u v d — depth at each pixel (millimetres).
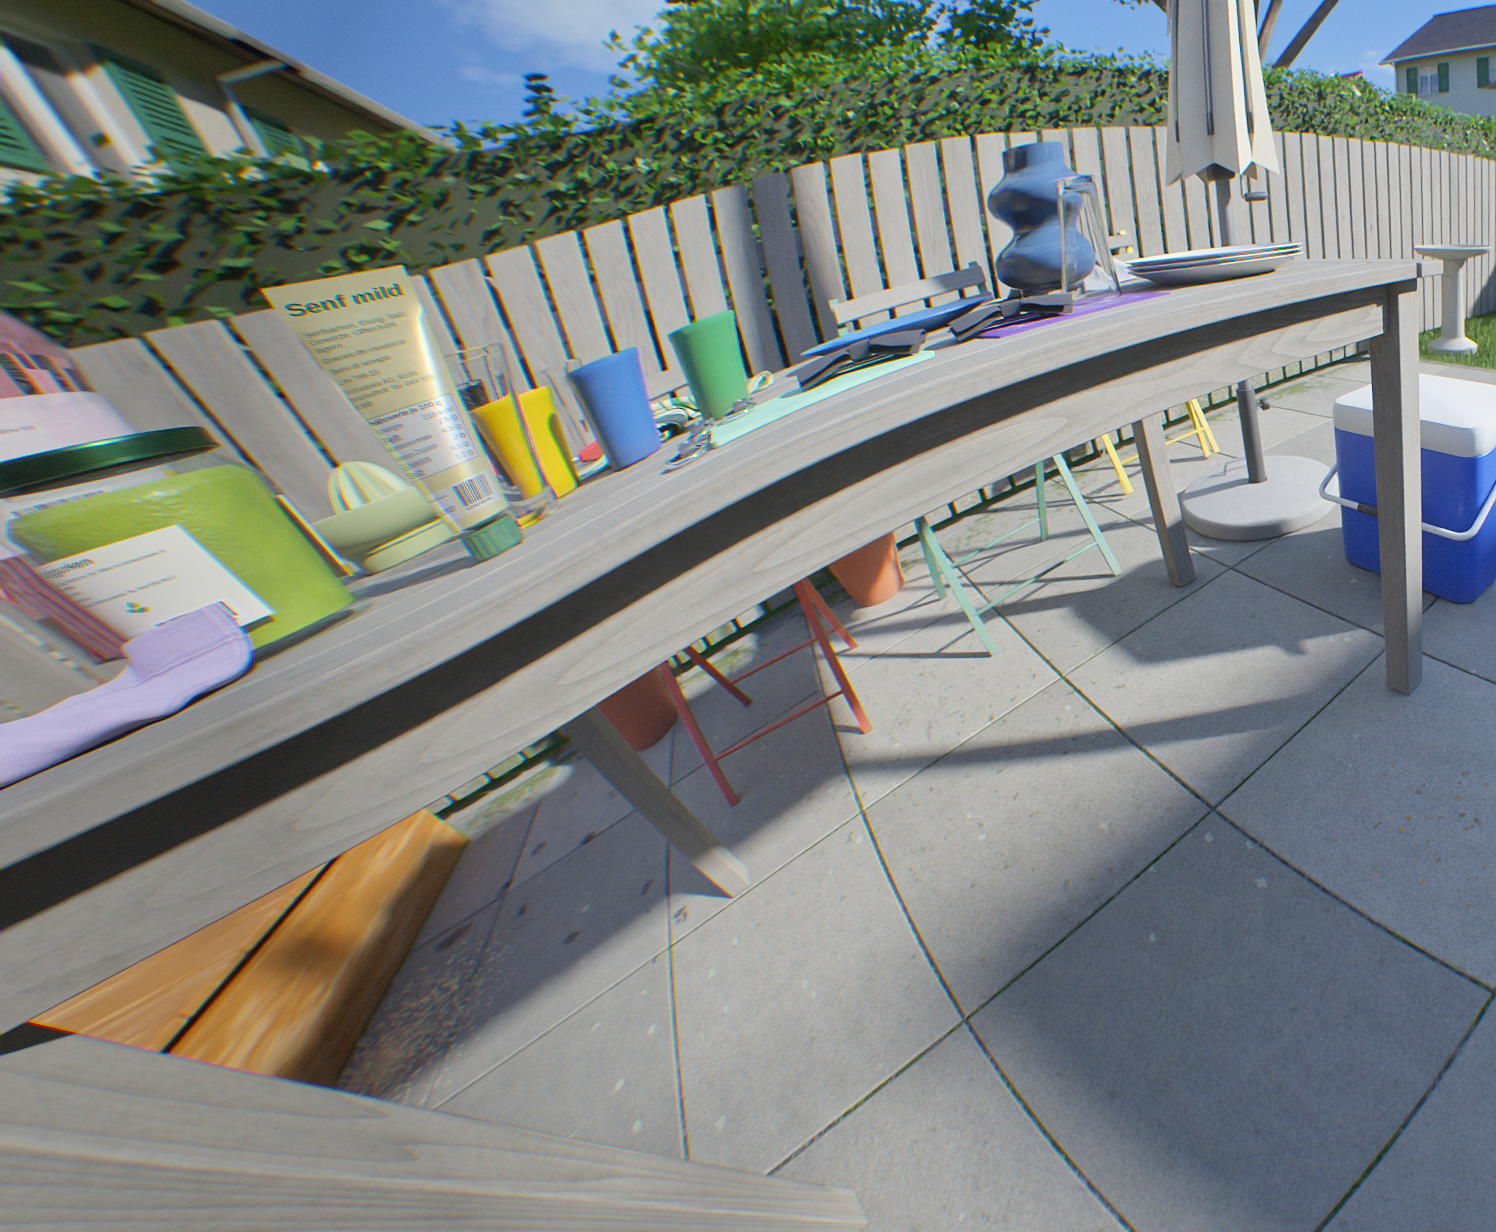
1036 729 959
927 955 550
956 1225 253
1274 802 849
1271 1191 365
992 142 1379
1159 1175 365
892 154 1139
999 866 702
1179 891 705
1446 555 1237
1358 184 2831
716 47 2939
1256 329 546
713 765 646
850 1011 434
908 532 1527
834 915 553
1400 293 708
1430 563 1274
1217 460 2062
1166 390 478
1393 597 952
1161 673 1108
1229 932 656
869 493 288
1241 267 599
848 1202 221
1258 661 1141
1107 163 1734
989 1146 347
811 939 504
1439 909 687
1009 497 1873
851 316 941
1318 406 2555
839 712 935
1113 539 1586
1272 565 1448
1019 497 1867
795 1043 362
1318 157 2556
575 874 387
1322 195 2649
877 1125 319
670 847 528
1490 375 2930
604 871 422
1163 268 579
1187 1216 328
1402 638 985
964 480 345
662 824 414
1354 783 881
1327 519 1647
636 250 625
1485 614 1252
